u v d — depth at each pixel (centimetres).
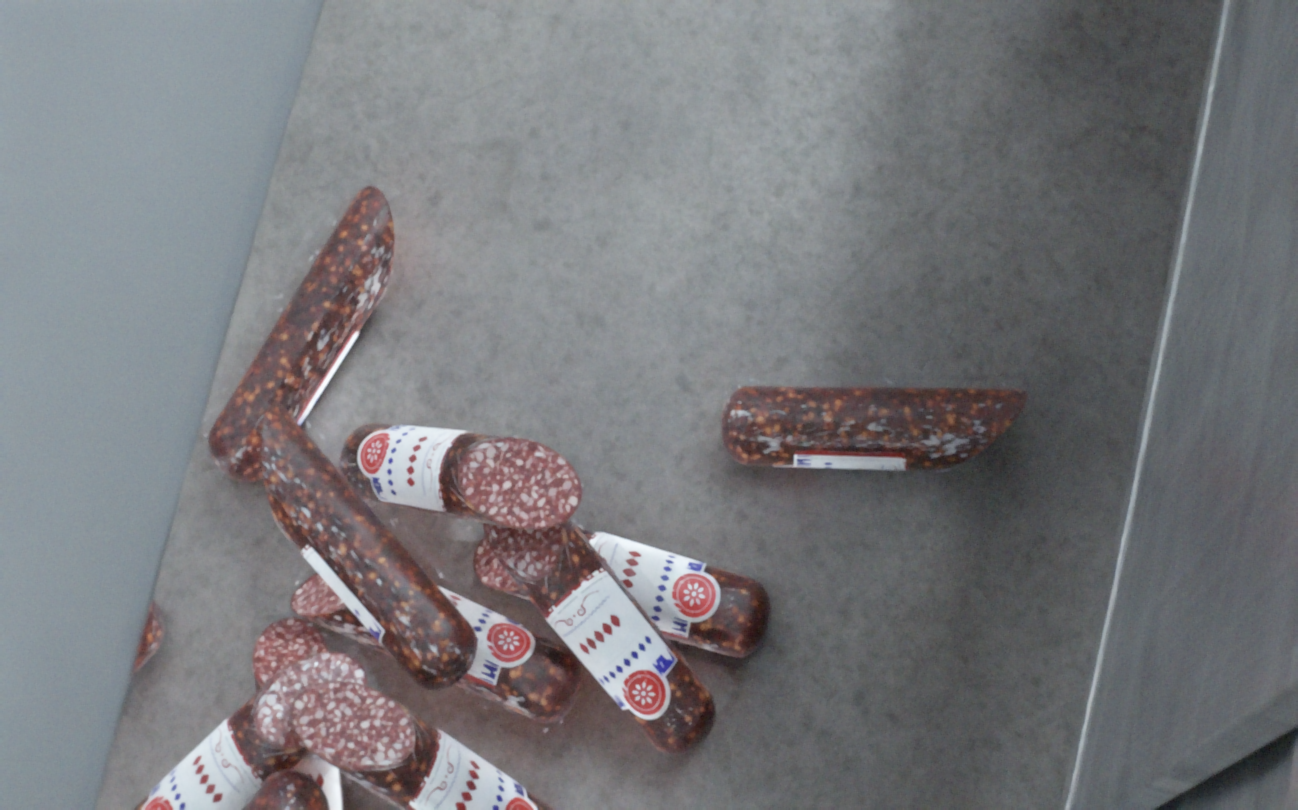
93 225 46.1
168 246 51.2
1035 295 135.9
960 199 137.6
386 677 131.8
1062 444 133.6
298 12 57.3
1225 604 79.4
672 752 125.8
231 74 53.0
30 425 44.9
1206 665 80.4
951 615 131.4
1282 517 72.2
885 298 136.2
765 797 129.3
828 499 133.4
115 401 49.8
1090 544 132.1
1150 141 138.1
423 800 119.9
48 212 43.5
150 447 53.0
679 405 135.1
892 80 139.6
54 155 43.1
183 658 132.5
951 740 129.7
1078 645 130.7
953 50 140.0
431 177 139.2
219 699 131.8
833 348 135.6
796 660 131.1
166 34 47.9
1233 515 82.1
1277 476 74.8
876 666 130.9
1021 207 137.3
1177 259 117.5
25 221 42.4
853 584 132.1
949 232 137.1
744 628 127.6
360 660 132.1
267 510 134.5
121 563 52.7
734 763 129.8
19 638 46.8
